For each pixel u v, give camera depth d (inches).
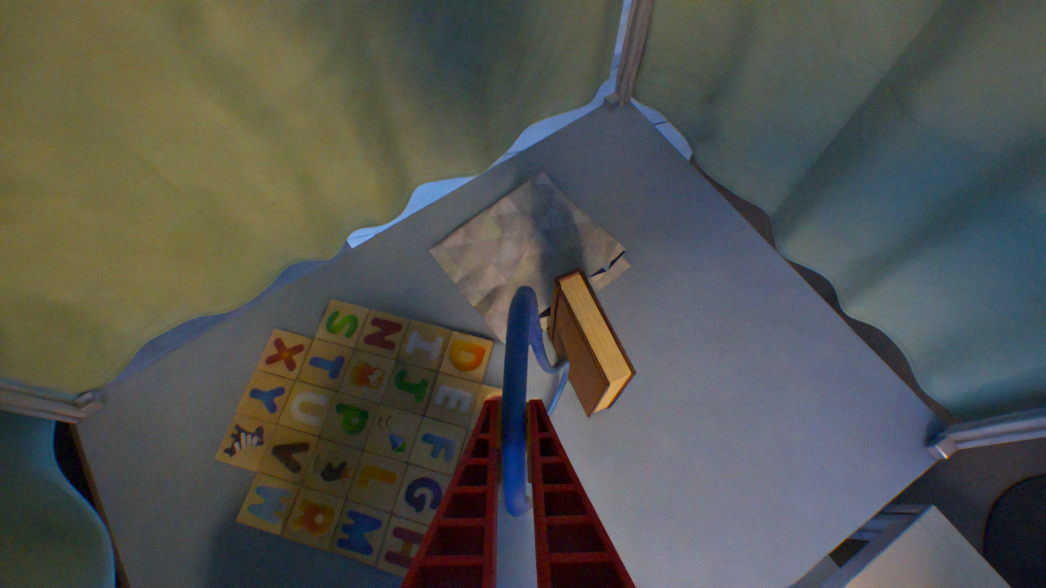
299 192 23.26
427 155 27.40
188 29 15.64
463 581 4.40
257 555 22.81
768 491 23.14
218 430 24.85
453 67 22.42
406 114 24.42
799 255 26.50
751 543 22.40
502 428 6.13
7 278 19.38
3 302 19.76
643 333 25.99
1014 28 14.45
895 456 23.52
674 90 28.72
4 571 18.31
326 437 24.25
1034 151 16.11
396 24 20.00
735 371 25.15
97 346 24.20
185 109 17.43
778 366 25.18
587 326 19.10
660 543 22.51
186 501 23.72
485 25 21.87
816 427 24.08
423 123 25.17
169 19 15.02
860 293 24.64
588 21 25.65
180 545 23.05
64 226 18.51
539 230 28.10
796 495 23.05
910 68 17.63
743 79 23.60
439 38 20.97
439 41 21.10
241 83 18.13
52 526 21.01
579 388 23.47
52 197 17.16
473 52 22.36
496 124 27.52
